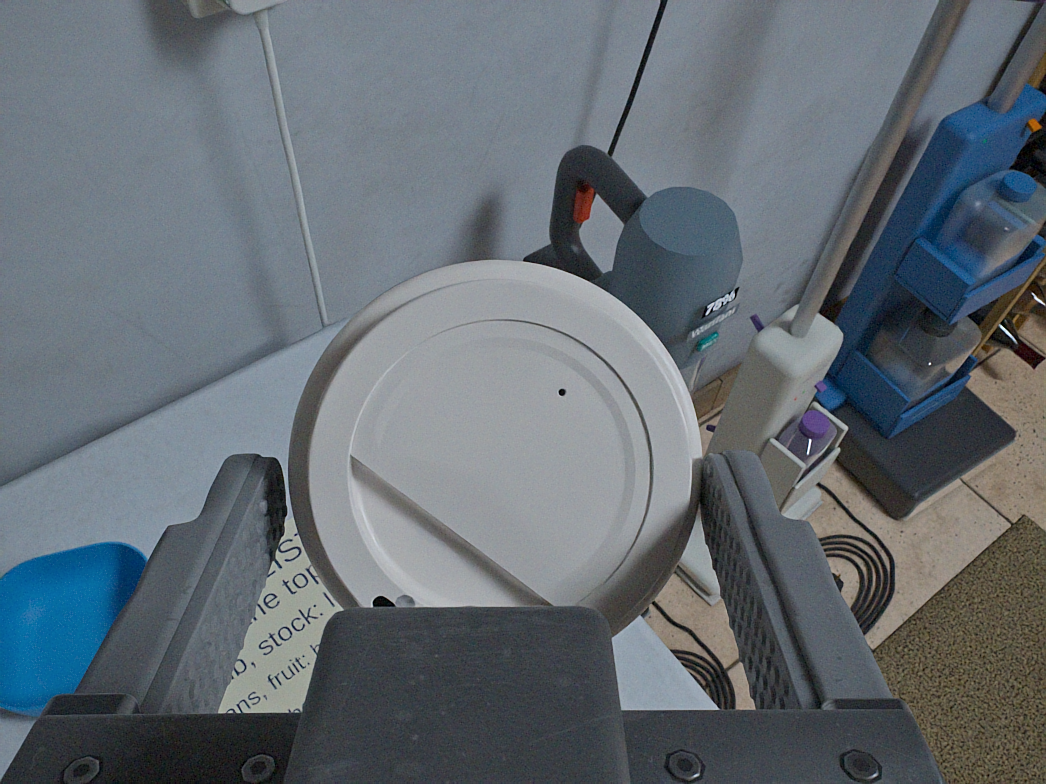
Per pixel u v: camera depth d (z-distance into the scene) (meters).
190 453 0.673
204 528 0.167
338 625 0.097
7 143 0.569
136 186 0.646
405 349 0.178
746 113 1.098
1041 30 1.173
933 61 0.882
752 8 0.957
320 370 0.188
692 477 0.194
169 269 0.716
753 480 0.180
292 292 0.821
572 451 0.181
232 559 0.163
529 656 0.092
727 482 0.180
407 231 0.862
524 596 0.185
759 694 0.151
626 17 0.845
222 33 0.605
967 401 1.694
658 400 0.182
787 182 1.298
